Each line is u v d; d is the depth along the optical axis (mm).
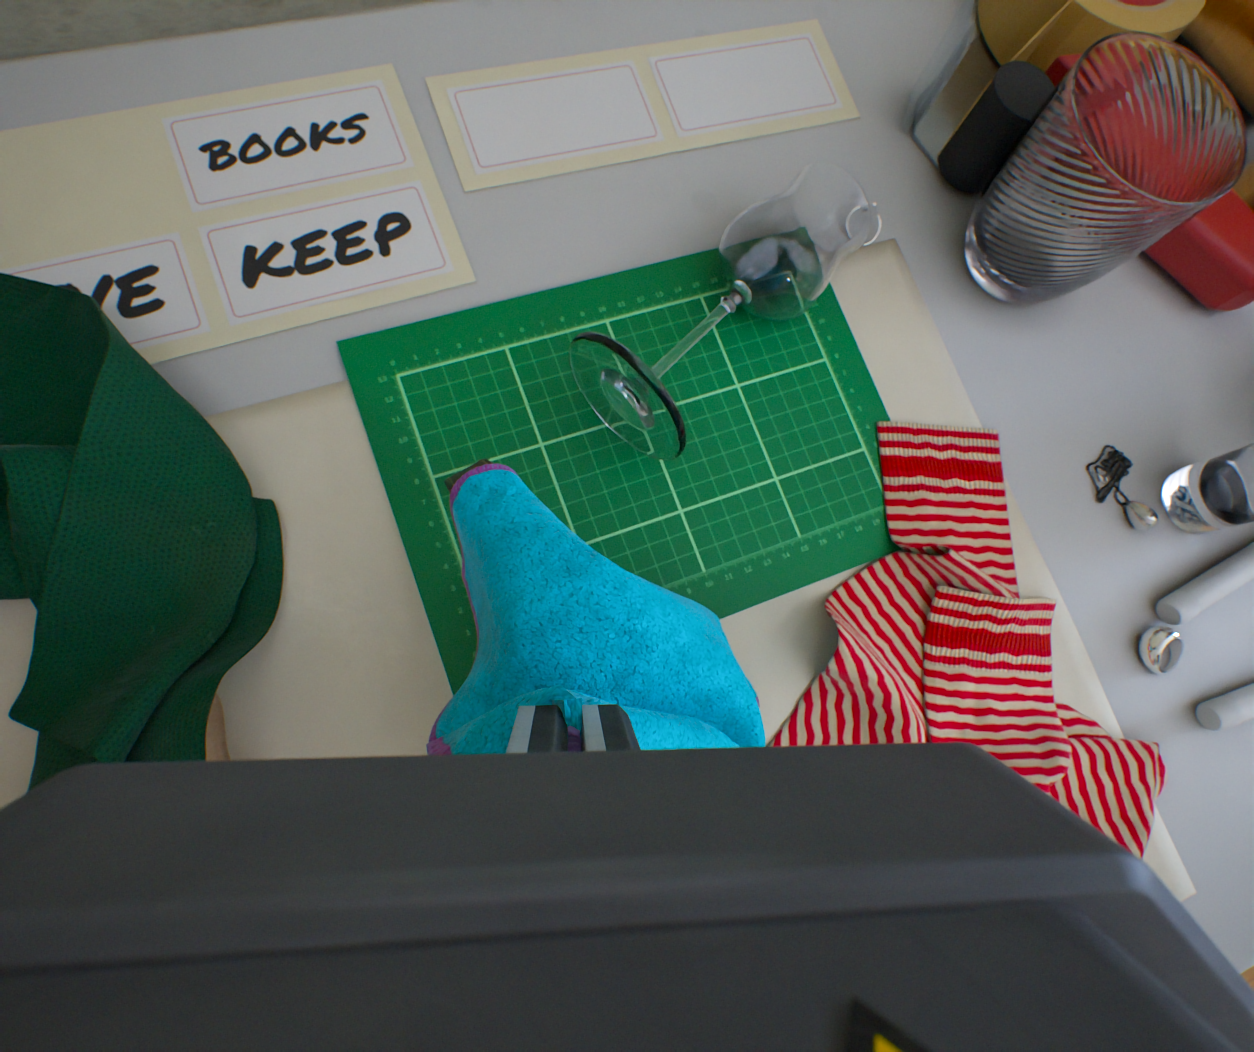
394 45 340
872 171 376
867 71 389
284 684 274
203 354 294
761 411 332
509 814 56
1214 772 338
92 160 302
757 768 66
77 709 248
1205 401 384
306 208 314
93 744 224
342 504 292
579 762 66
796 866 50
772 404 333
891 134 383
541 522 210
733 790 62
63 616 252
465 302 320
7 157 296
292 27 333
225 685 270
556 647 195
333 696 276
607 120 351
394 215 321
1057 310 378
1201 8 370
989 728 315
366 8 381
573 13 362
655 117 356
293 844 50
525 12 357
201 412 290
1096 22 358
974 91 396
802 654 313
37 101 304
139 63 316
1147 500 363
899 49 396
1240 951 322
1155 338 386
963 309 368
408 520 293
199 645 252
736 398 331
